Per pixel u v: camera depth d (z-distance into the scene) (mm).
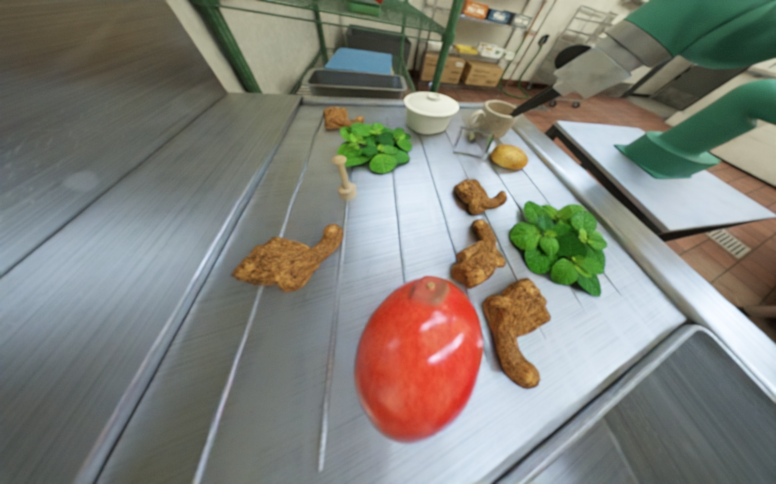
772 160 2220
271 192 252
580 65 235
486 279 209
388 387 110
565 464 271
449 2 2039
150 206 202
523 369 158
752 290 1110
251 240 206
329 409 137
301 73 859
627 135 606
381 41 1632
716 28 165
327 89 665
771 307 911
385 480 122
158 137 256
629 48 206
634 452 275
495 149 396
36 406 112
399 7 768
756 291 1110
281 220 228
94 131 197
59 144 175
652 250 288
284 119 351
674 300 245
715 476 212
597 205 340
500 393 159
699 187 445
